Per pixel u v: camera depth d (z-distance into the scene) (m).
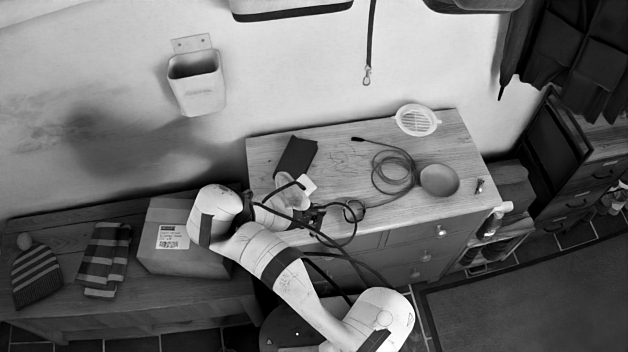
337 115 1.211
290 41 0.951
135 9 0.782
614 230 1.732
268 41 0.938
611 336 1.428
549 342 1.444
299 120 1.198
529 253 1.685
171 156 1.216
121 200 1.353
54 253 1.195
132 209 1.296
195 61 0.933
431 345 1.477
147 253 1.070
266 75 1.027
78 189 1.249
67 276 1.151
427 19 0.962
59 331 1.396
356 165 1.125
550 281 1.597
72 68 0.859
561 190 1.265
